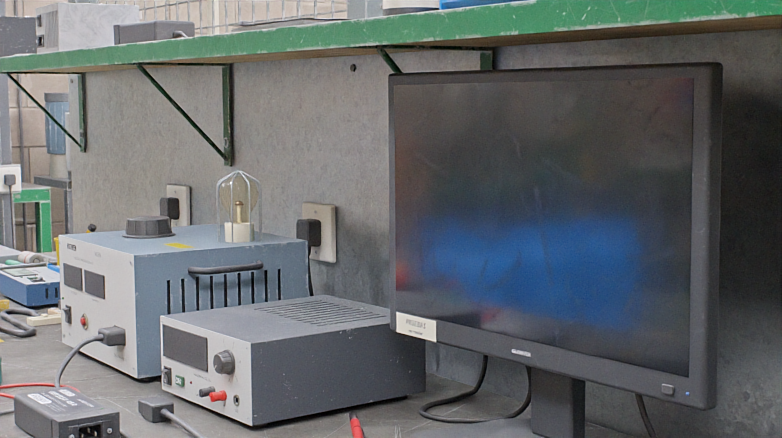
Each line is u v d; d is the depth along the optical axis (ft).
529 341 3.811
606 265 3.517
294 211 6.060
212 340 4.409
